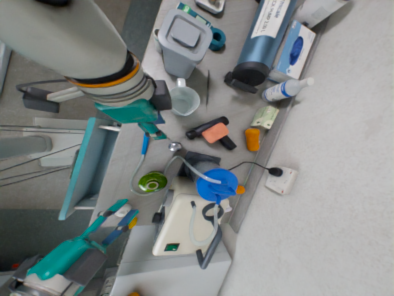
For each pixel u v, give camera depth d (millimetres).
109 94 105
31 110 967
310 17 429
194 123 454
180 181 406
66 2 65
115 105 115
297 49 435
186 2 378
